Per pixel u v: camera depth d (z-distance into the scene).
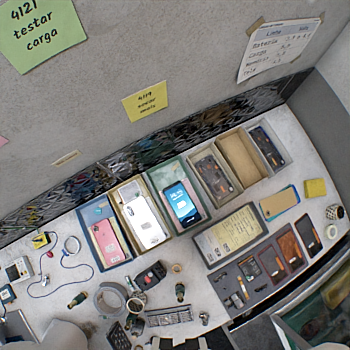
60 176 0.388
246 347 0.504
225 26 0.214
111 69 0.209
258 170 0.627
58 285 0.570
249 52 0.291
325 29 0.280
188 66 0.270
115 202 0.619
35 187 0.367
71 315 0.547
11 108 0.171
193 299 0.555
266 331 0.514
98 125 0.302
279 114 0.674
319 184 0.596
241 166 0.634
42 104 0.197
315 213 0.594
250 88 0.441
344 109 0.438
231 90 0.409
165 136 0.467
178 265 0.568
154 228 0.593
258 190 0.619
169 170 0.637
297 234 0.583
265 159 0.586
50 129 0.245
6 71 0.130
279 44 0.295
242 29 0.229
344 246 0.559
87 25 0.139
